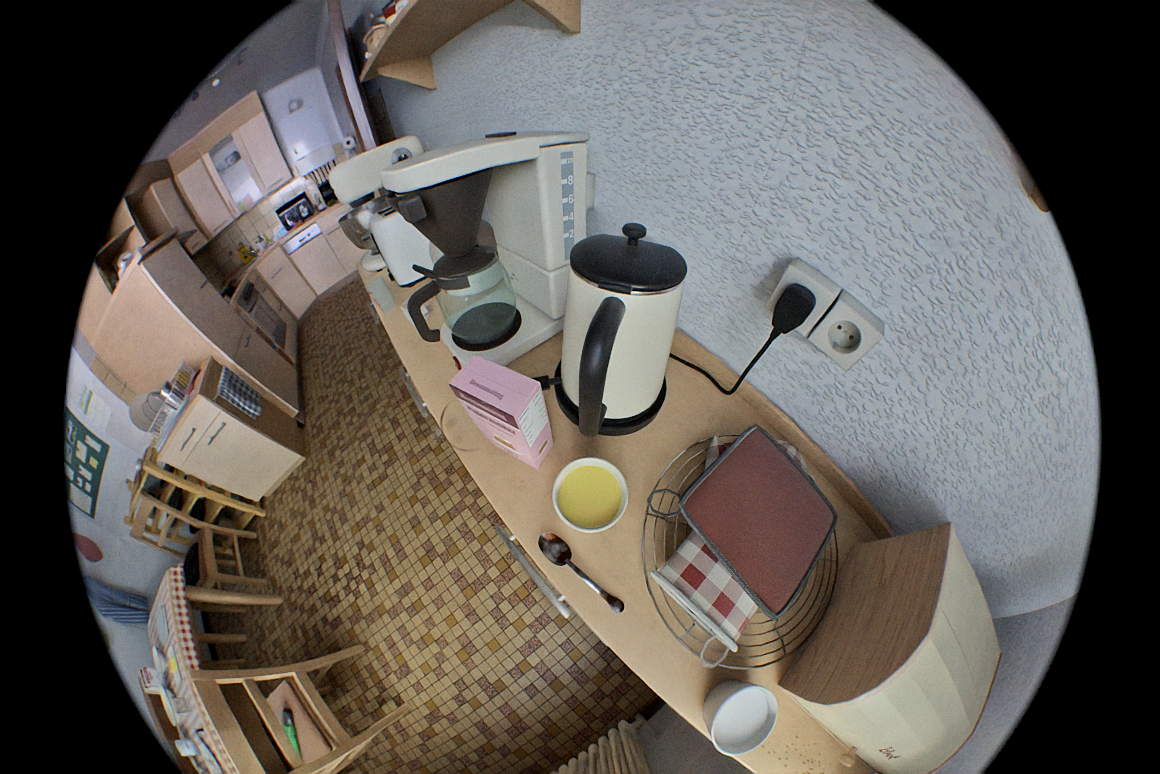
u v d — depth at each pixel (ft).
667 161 0.829
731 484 0.960
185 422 1.615
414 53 0.659
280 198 4.102
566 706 2.697
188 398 1.624
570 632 3.182
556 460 1.177
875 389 0.752
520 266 1.294
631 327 0.748
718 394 1.351
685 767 1.407
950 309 0.352
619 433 1.204
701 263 1.095
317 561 3.361
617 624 0.878
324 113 2.977
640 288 0.639
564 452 1.195
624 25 0.365
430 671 2.807
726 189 0.758
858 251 0.539
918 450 0.666
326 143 3.657
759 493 0.946
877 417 0.795
